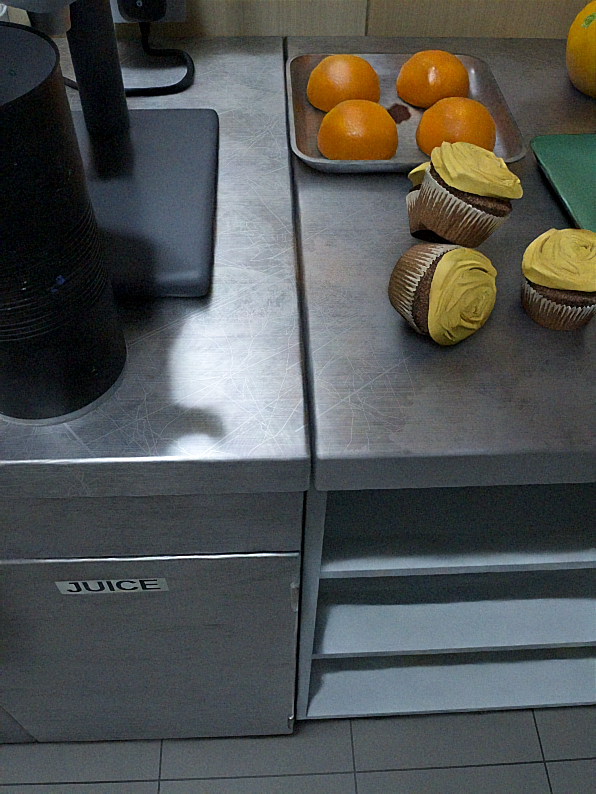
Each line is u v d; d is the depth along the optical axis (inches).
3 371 15.53
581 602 34.83
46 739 38.00
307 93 26.95
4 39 13.68
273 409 17.53
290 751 43.27
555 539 27.31
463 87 26.69
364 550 26.88
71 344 15.63
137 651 28.36
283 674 31.24
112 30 21.64
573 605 34.72
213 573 23.24
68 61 29.16
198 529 20.97
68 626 26.14
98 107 22.97
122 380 17.99
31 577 22.94
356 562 26.56
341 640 33.43
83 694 32.29
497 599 34.87
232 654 29.05
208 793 41.67
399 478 17.51
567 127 26.49
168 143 23.59
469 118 23.88
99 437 16.88
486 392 18.01
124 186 21.97
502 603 34.74
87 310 15.51
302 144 24.86
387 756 43.18
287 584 24.13
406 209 22.91
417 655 41.48
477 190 17.16
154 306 19.79
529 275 18.83
